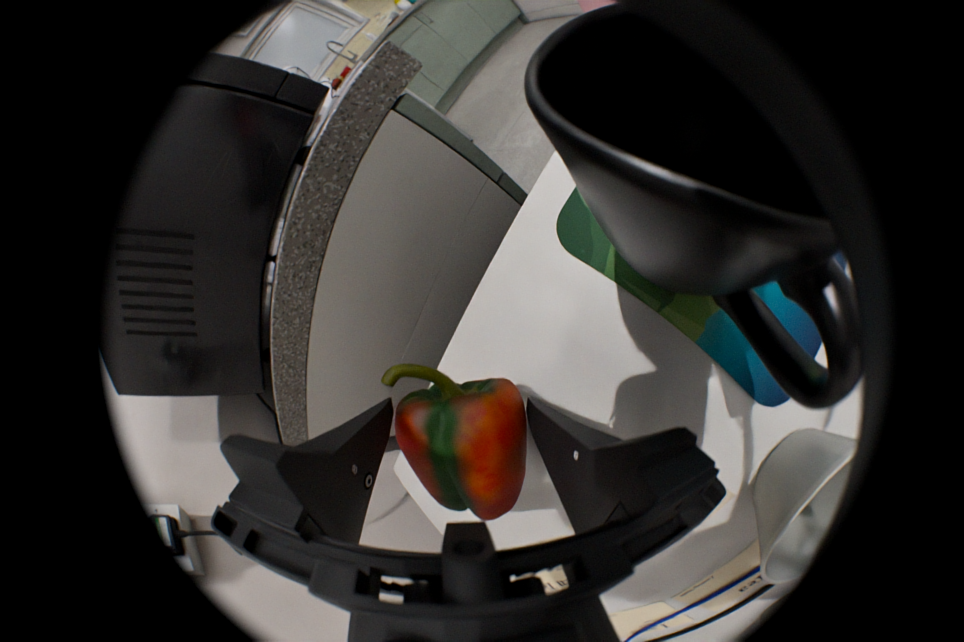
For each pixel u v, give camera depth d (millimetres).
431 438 96
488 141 1131
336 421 249
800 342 50
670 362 98
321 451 53
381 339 243
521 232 151
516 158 1017
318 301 163
